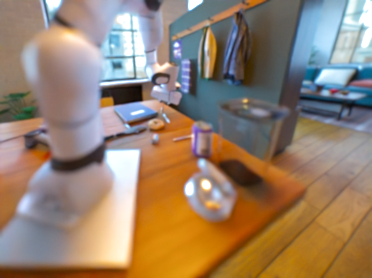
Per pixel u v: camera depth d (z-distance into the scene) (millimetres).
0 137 623
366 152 1275
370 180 990
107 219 247
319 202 859
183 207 272
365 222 743
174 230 235
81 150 247
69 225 235
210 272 199
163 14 2528
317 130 1707
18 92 1947
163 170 372
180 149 460
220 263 206
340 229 719
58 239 222
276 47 1024
